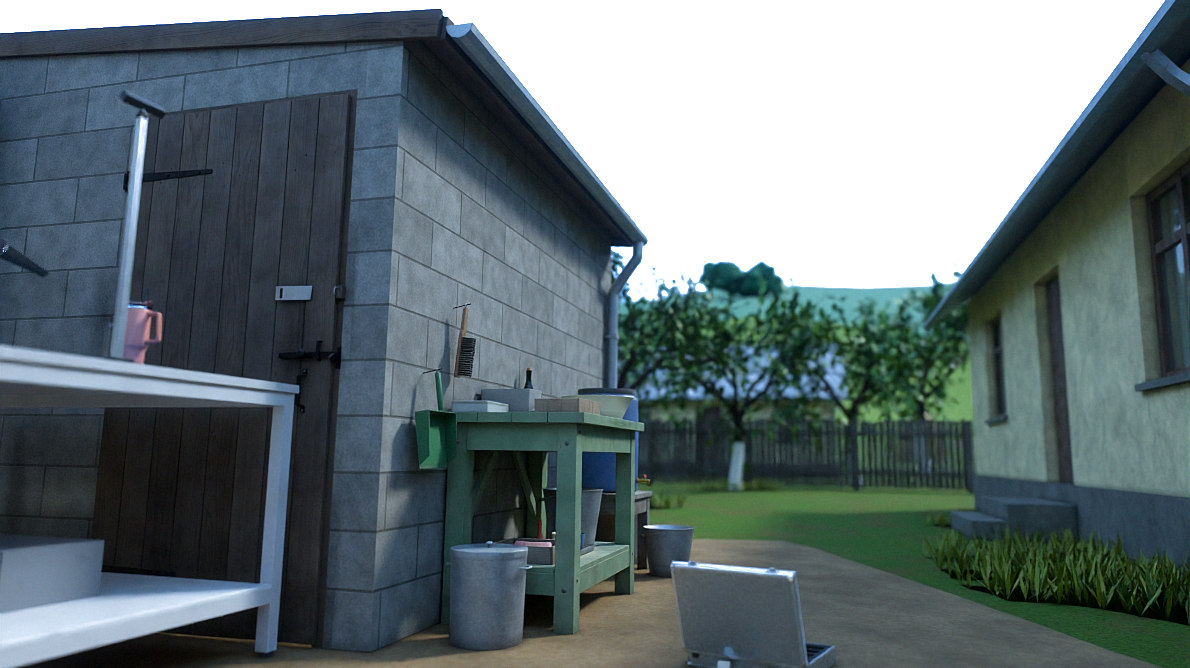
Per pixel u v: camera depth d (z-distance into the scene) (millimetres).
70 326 3278
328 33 3116
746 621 2466
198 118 3228
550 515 3814
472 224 3605
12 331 3359
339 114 3044
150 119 3295
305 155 3059
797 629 2386
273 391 2691
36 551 2223
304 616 2774
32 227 3415
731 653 2517
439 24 2993
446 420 3192
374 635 2744
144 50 3372
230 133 3172
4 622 2023
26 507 3202
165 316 3129
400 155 3000
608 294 5784
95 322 3246
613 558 3653
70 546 2321
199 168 3189
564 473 3140
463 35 2975
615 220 5288
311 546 2806
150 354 3119
